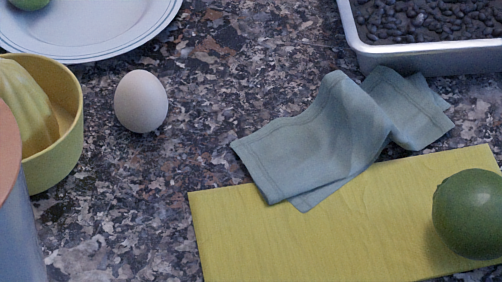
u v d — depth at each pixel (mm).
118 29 793
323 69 759
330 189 661
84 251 629
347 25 724
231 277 608
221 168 683
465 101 729
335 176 664
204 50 778
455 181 599
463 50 704
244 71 759
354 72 756
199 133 709
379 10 793
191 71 760
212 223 642
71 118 716
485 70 745
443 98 732
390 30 775
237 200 657
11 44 761
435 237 629
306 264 616
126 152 696
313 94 738
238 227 639
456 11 791
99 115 725
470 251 584
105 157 693
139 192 668
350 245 627
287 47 779
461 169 673
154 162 689
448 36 768
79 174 681
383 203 652
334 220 642
